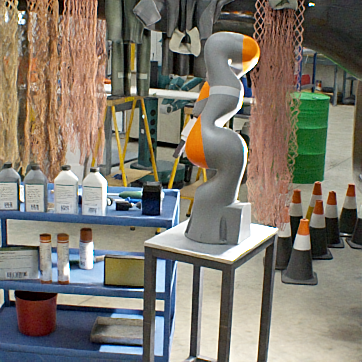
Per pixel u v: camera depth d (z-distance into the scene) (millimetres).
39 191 3272
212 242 2887
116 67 5021
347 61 4484
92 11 4656
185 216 6355
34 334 3539
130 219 3206
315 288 4828
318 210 5390
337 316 4388
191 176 7785
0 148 4803
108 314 3851
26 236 5659
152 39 16551
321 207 5390
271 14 4537
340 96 14001
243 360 3811
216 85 2918
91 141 5216
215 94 2910
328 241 5673
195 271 3313
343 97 13785
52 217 3223
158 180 6829
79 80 4671
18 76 5076
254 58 2971
